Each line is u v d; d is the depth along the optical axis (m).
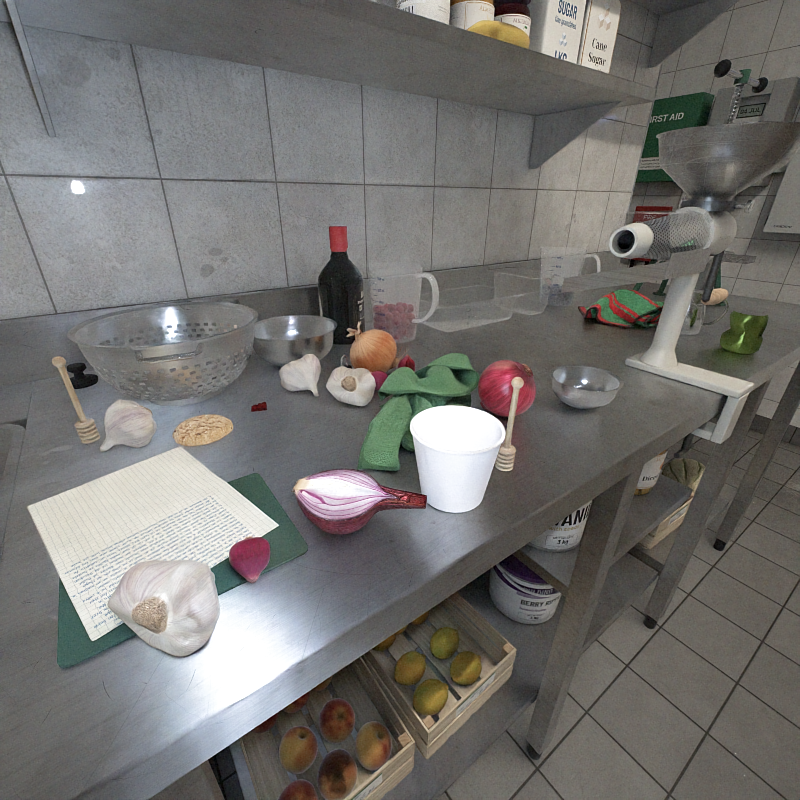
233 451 0.489
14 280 0.625
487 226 1.146
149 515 0.384
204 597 0.259
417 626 1.007
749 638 1.221
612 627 1.251
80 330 0.566
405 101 0.877
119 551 0.344
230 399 0.615
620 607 1.066
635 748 0.974
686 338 0.902
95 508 0.397
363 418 0.564
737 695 1.080
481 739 0.803
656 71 1.324
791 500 1.787
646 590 1.370
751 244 2.127
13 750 0.223
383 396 0.552
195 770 0.270
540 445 0.505
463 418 0.425
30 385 0.656
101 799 0.214
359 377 0.579
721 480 0.976
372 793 0.689
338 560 0.342
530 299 1.246
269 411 0.581
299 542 0.356
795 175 1.840
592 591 0.674
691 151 0.552
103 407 0.589
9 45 0.539
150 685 0.254
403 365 0.684
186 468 0.456
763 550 1.530
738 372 0.724
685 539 1.081
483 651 0.952
